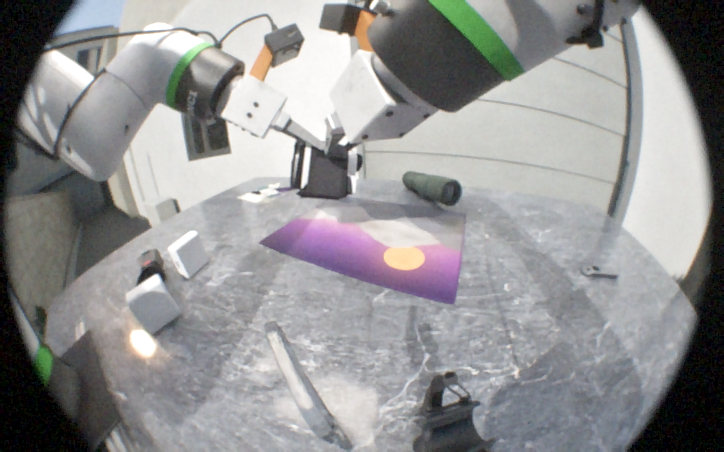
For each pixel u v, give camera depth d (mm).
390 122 169
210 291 332
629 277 202
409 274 365
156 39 111
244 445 111
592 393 84
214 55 164
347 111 173
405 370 206
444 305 293
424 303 302
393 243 461
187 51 140
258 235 530
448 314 276
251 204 756
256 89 205
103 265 359
